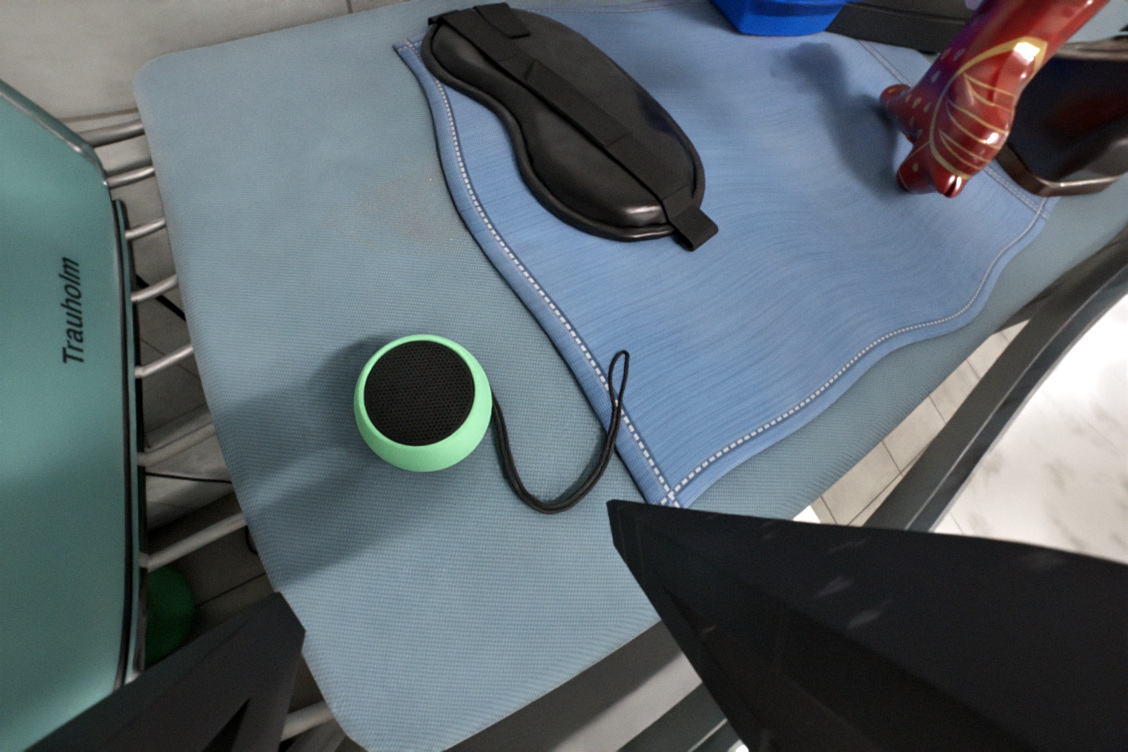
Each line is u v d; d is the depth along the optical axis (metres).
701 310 0.196
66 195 0.155
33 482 0.115
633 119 0.215
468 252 0.190
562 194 0.197
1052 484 0.179
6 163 0.141
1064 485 0.180
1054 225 0.285
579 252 0.195
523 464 0.165
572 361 0.177
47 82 0.214
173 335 0.421
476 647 0.141
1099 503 0.180
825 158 0.254
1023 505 0.172
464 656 0.140
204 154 0.188
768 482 0.177
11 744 0.105
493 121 0.215
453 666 0.138
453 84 0.217
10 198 0.136
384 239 0.187
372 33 0.234
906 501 0.201
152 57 0.222
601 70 0.226
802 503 0.179
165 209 0.179
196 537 0.152
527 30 0.228
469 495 0.158
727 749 0.125
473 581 0.148
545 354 0.180
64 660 0.113
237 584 0.821
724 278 0.205
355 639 0.136
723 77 0.265
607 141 0.202
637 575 0.072
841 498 1.098
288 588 0.138
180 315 0.347
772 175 0.237
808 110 0.270
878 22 0.312
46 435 0.121
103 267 0.161
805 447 0.185
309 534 0.144
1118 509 0.180
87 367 0.140
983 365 1.360
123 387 0.157
